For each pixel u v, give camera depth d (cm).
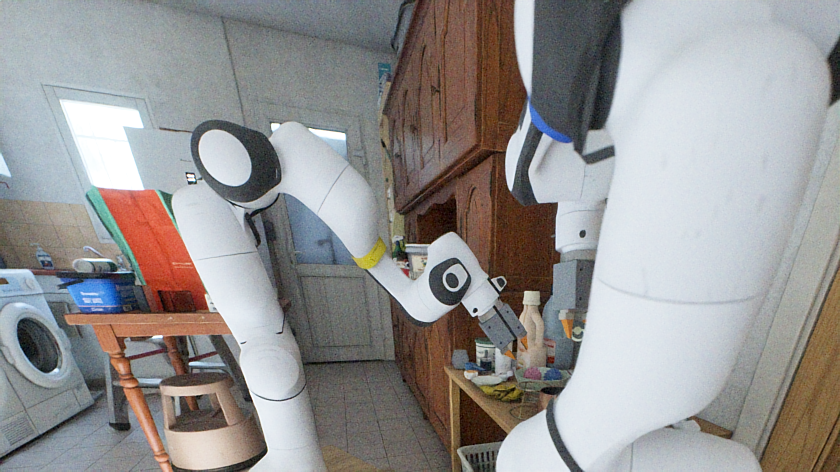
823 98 17.1
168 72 278.6
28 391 212.9
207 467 181.6
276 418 82.1
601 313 25.4
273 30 287.1
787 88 16.3
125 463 193.9
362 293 385.6
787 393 82.0
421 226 258.7
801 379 78.7
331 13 267.1
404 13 197.9
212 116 295.9
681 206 19.1
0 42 248.7
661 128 18.4
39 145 273.0
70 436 220.7
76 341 284.1
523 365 130.4
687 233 19.6
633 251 21.6
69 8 252.0
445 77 142.8
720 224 19.0
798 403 79.9
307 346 387.7
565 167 53.9
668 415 26.8
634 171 20.1
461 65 126.4
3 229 284.1
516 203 138.3
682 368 24.3
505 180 133.3
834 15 19.6
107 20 259.3
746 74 16.3
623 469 33.6
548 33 20.7
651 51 19.5
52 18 251.5
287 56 295.5
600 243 24.3
